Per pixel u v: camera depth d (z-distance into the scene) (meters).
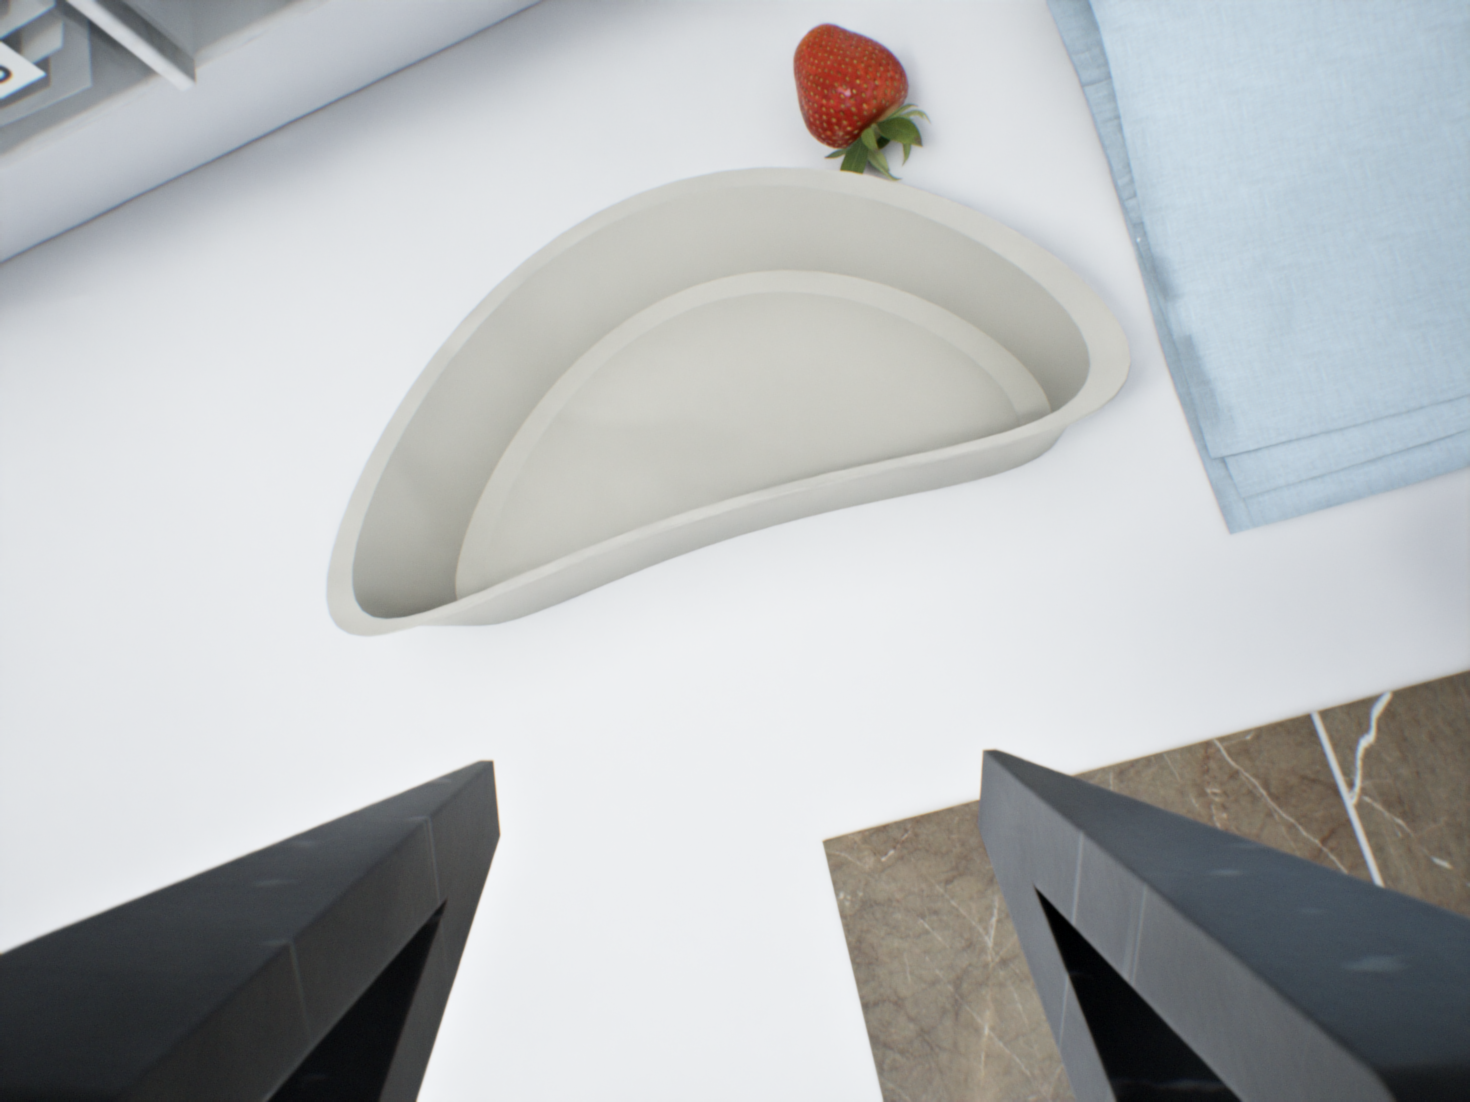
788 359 0.429
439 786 0.131
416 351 0.491
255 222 0.539
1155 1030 0.114
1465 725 0.333
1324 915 0.091
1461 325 0.356
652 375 0.447
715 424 0.433
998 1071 0.350
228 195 0.549
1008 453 0.370
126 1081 0.071
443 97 0.520
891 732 0.386
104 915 0.095
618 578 0.428
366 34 0.510
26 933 0.482
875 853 0.377
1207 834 0.110
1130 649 0.368
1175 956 0.095
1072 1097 0.342
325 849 0.111
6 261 0.589
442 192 0.507
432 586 0.441
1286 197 0.382
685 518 0.381
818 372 0.424
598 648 0.429
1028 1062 0.348
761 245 0.427
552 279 0.430
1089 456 0.387
